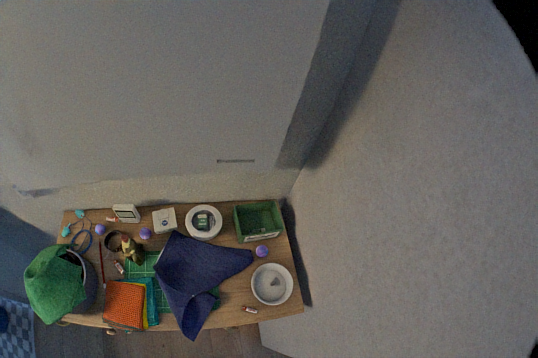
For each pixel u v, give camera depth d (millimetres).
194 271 531
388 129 263
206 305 472
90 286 422
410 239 237
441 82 136
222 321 478
